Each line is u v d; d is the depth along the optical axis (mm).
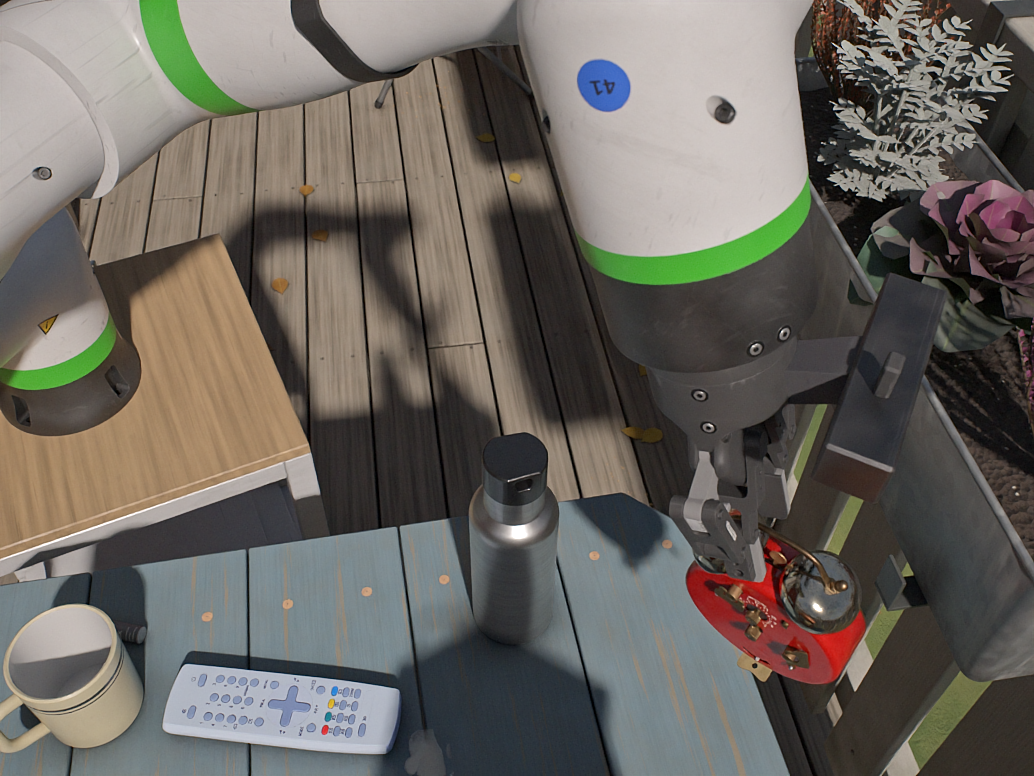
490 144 2610
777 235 402
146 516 1045
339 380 2034
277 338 2114
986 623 634
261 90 614
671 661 844
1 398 1078
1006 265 704
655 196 381
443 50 567
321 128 2652
